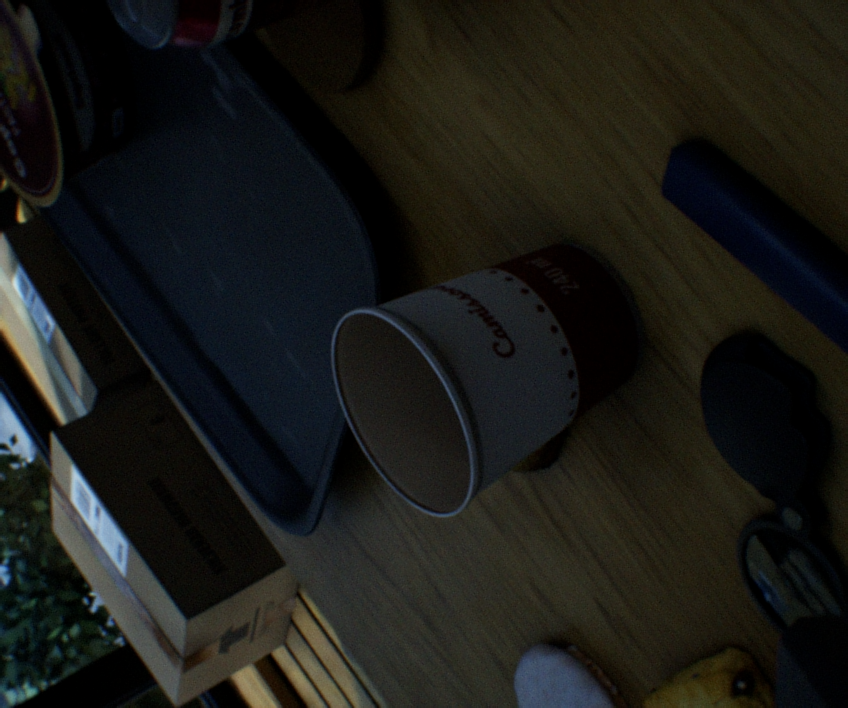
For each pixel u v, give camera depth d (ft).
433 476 1.961
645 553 2.142
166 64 2.656
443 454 1.986
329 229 2.442
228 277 2.805
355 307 2.479
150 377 8.119
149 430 7.688
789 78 1.583
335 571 2.994
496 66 1.960
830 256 1.612
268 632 7.880
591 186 1.910
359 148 2.297
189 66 2.592
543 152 1.957
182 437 7.698
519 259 1.945
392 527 2.722
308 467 2.867
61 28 2.682
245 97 2.482
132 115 2.827
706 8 1.634
